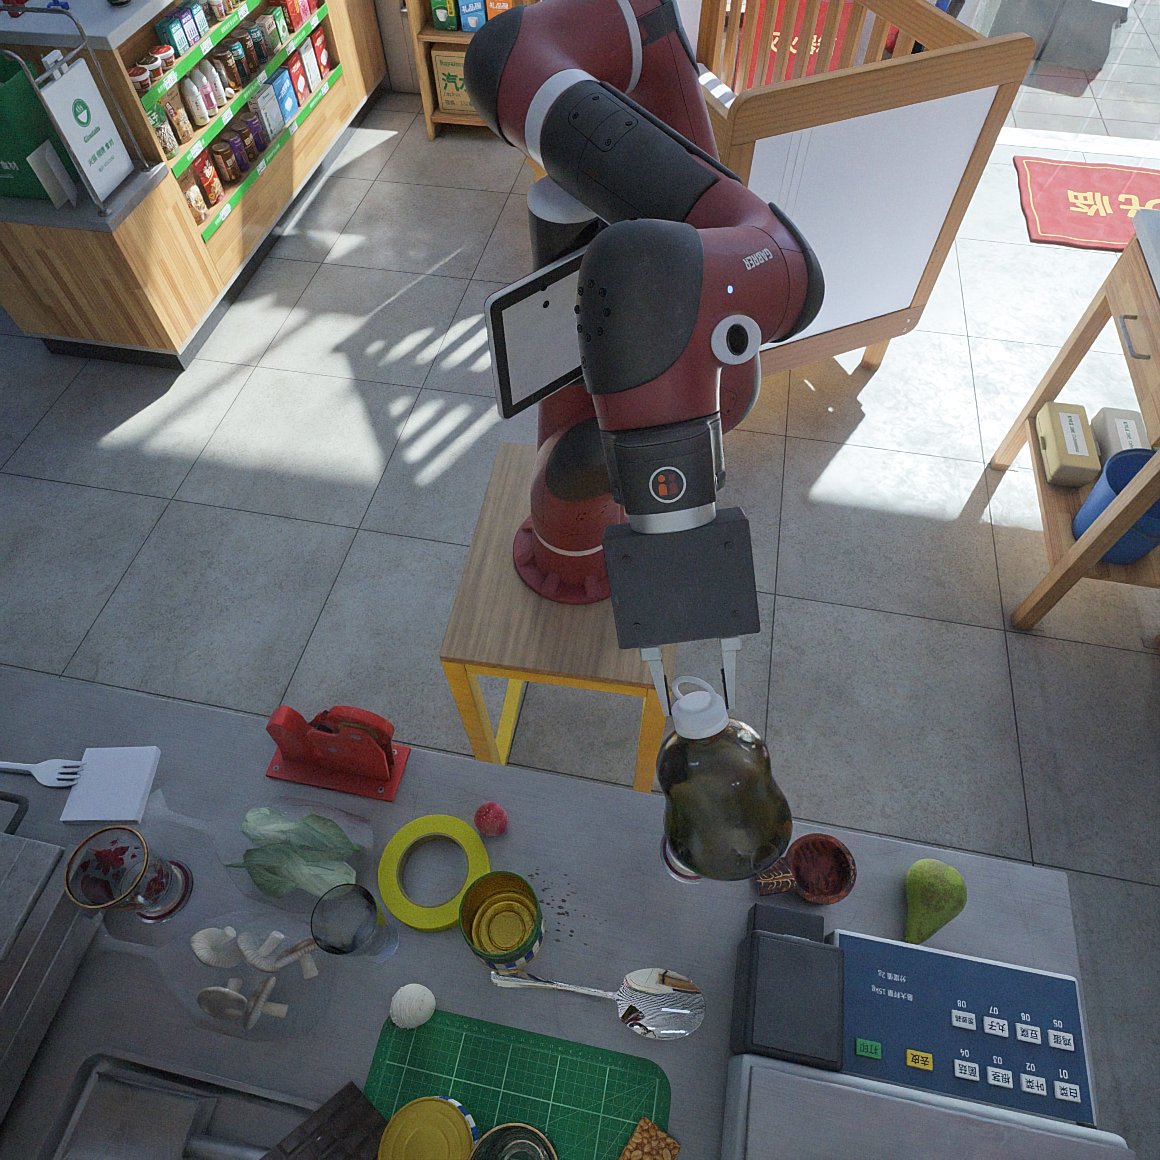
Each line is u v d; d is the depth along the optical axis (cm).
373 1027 78.0
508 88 69.6
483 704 134.9
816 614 202.6
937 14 189.6
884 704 188.1
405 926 83.3
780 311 52.5
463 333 268.4
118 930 83.5
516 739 184.6
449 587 209.3
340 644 199.9
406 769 93.2
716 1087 74.7
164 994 80.0
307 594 208.7
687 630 54.5
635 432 48.1
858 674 192.7
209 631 202.7
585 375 50.4
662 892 84.9
